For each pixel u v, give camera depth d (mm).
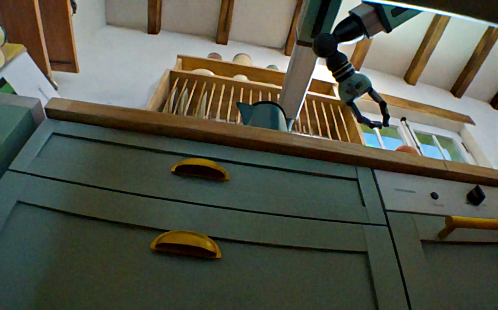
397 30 2298
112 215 444
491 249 536
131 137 571
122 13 2257
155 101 1266
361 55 2364
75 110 559
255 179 566
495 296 454
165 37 2278
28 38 1173
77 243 405
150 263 411
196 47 2235
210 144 599
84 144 544
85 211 437
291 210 519
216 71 1783
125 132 578
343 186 594
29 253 372
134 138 571
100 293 362
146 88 1750
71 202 442
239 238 462
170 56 2071
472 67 2363
